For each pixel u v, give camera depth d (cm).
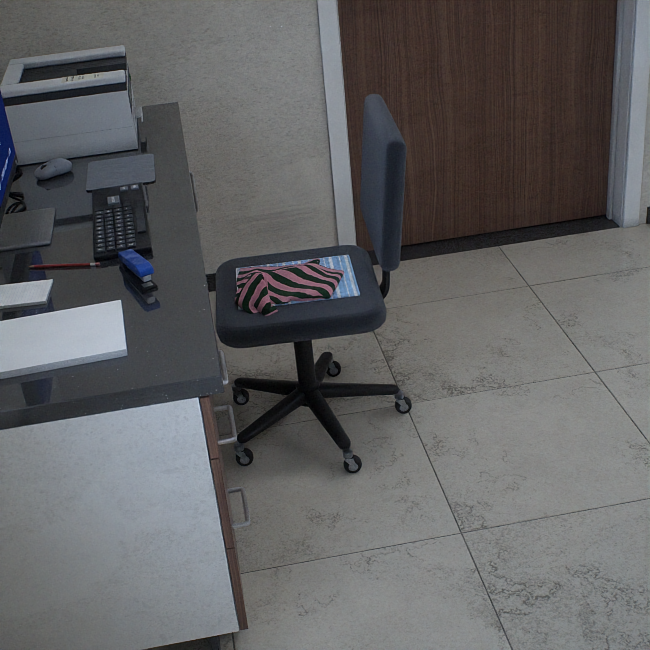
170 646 235.9
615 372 317.3
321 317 266.8
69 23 335.0
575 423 296.3
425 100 379.5
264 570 254.9
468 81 378.8
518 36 373.8
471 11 366.6
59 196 280.3
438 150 389.7
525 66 379.7
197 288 225.2
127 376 195.7
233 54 348.6
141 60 344.5
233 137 362.4
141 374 195.9
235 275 292.3
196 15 340.5
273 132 363.9
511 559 250.7
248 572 255.0
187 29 342.2
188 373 194.7
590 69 384.5
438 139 387.6
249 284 271.3
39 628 214.8
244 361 342.2
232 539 212.3
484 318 353.0
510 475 278.5
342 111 362.8
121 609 216.1
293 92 358.3
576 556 249.6
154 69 346.6
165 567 212.7
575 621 231.8
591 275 373.2
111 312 215.5
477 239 407.4
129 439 196.5
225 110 357.3
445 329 348.9
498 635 230.2
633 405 301.5
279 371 334.8
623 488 269.8
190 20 341.0
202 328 209.4
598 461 280.4
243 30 345.4
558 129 393.8
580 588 240.4
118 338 205.6
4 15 330.6
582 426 294.8
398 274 387.1
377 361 334.9
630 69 374.7
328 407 293.5
